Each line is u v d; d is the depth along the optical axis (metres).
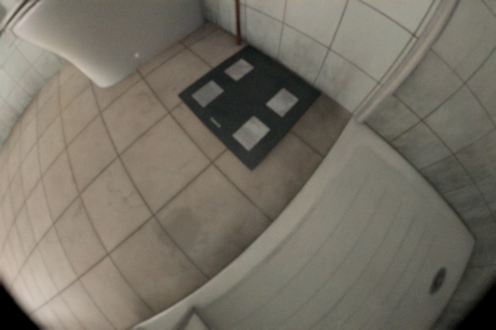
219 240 0.323
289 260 0.297
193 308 0.213
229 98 0.483
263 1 0.457
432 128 0.284
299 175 0.399
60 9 0.224
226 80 0.516
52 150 0.401
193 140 0.446
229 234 0.331
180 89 0.531
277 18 0.466
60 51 0.319
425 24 0.196
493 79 0.107
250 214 0.355
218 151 0.432
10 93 0.372
